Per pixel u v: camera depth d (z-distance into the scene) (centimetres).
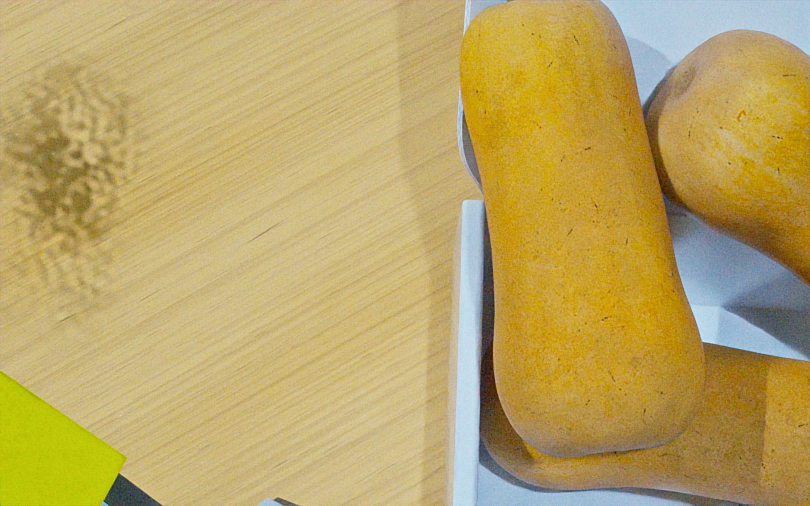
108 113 61.9
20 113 61.8
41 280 58.8
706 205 47.9
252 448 56.3
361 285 59.2
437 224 60.4
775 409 49.1
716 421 49.6
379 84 62.9
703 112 46.9
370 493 55.8
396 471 56.2
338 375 57.6
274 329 58.3
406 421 57.0
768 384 49.6
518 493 55.8
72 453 16.5
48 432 16.4
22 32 63.4
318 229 60.1
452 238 60.2
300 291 59.0
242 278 59.1
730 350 51.3
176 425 56.6
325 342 58.2
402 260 59.7
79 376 57.2
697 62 48.6
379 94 62.7
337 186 60.9
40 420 16.4
